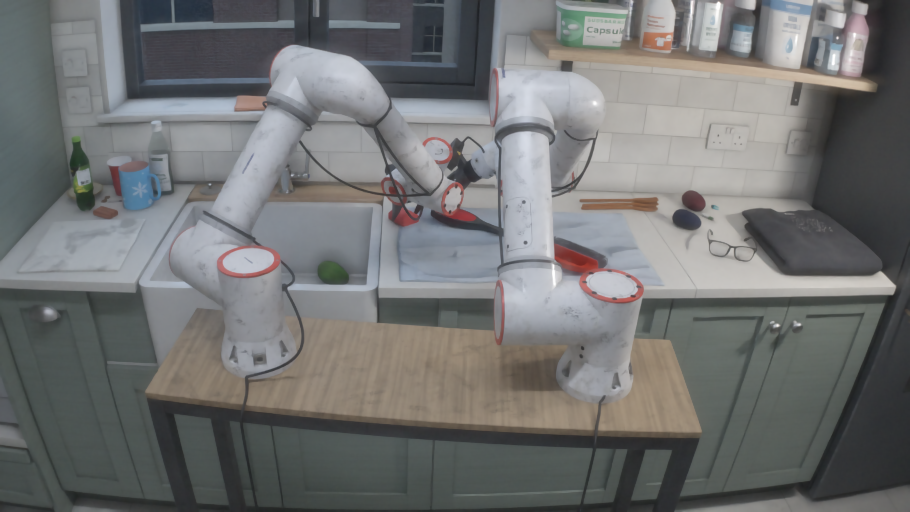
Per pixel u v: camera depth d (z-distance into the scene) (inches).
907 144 70.30
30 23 68.50
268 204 81.64
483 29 85.49
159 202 79.70
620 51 71.63
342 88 51.10
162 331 66.41
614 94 83.73
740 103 85.32
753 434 80.73
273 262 49.06
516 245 49.44
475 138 85.09
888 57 72.77
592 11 69.71
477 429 47.95
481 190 87.56
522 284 47.98
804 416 80.78
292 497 79.26
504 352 55.37
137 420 72.45
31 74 70.22
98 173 82.83
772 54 73.75
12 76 65.83
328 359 53.18
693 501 89.20
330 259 85.30
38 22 70.42
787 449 83.31
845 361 77.02
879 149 75.86
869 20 75.89
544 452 79.03
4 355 65.70
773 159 89.33
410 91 88.50
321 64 51.69
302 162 84.72
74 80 76.97
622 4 75.87
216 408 48.22
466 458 78.48
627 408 49.85
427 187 61.49
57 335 66.98
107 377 69.55
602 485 82.62
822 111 86.51
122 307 66.50
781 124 87.03
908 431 83.27
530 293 47.69
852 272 72.13
